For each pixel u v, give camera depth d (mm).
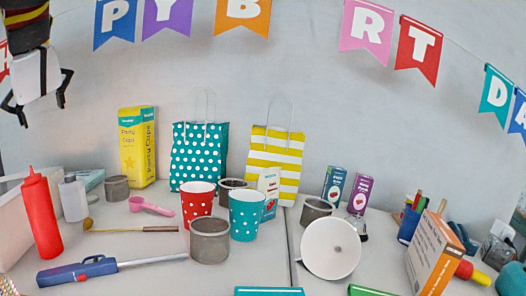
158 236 524
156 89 617
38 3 112
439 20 318
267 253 508
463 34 316
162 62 557
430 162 664
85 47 490
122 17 302
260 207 485
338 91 582
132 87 608
